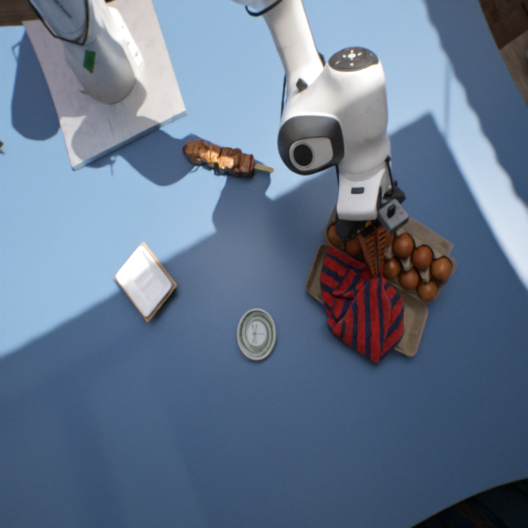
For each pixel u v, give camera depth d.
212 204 0.802
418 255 0.676
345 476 0.709
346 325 0.685
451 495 0.705
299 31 0.490
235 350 0.749
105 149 0.803
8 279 0.771
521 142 0.830
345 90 0.425
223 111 0.840
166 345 0.750
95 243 0.785
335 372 0.742
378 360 0.703
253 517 0.695
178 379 0.738
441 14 0.886
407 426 0.725
